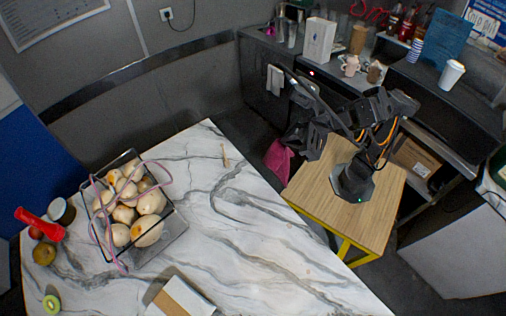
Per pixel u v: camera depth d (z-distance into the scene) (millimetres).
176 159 698
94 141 1371
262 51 1488
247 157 1848
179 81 1584
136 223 422
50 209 487
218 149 724
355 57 993
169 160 695
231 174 659
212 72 1737
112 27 992
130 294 422
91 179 465
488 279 679
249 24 1630
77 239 499
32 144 1004
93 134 1333
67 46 869
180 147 733
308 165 914
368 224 733
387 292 1116
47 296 347
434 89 724
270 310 417
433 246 969
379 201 792
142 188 542
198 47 1480
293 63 1302
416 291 1090
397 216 1458
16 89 761
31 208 1203
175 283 416
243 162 688
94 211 436
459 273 850
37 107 920
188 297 397
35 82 835
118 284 434
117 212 463
